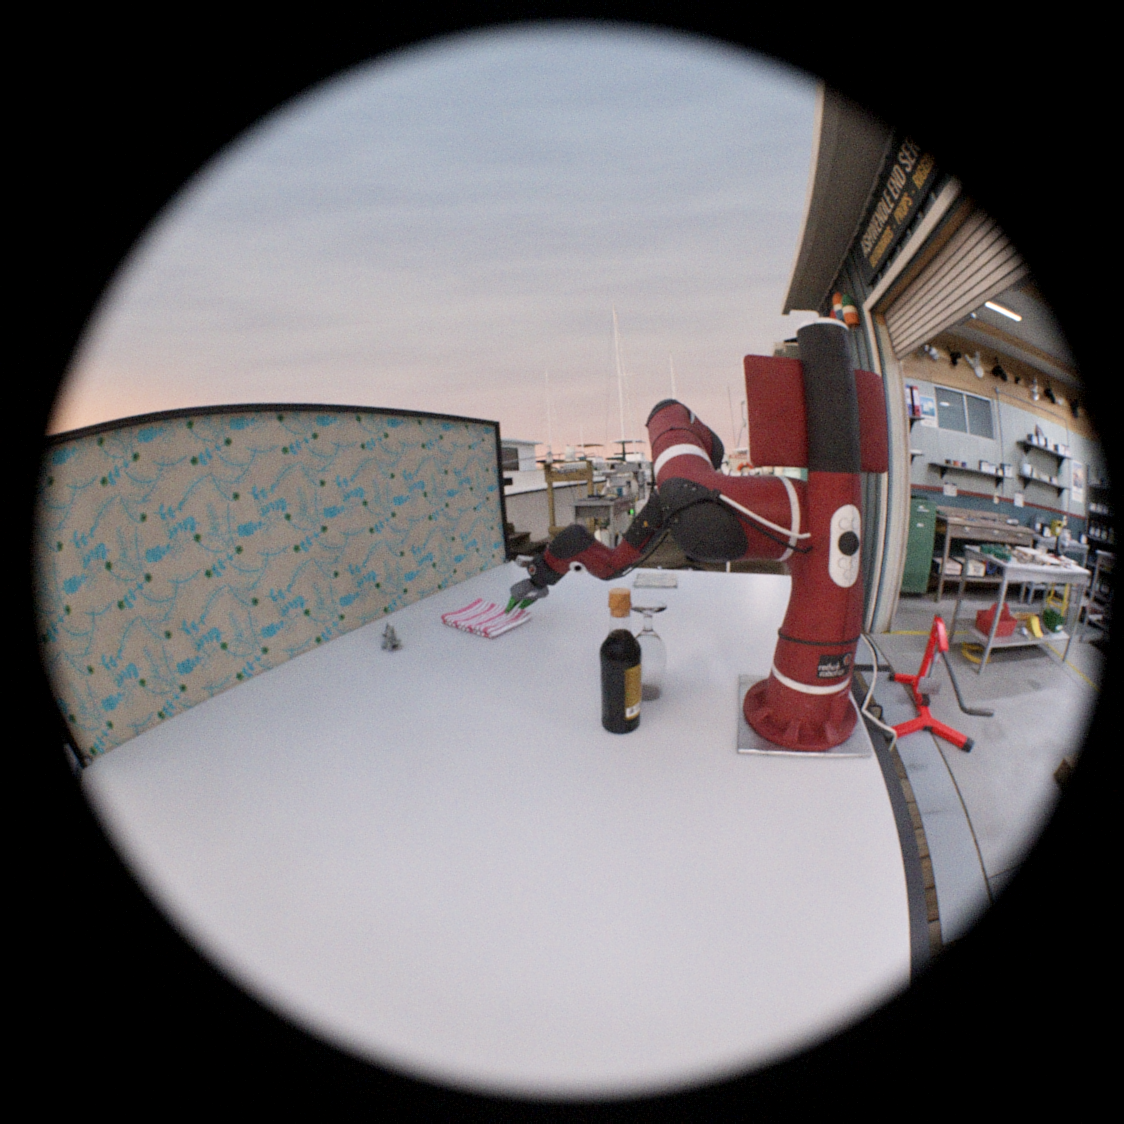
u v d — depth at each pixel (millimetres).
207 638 535
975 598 2131
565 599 1175
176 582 461
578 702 621
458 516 1411
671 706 584
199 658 507
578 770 454
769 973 125
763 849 280
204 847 176
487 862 303
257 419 628
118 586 302
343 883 234
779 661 474
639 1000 131
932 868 393
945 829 498
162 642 412
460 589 1346
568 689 664
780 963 131
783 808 329
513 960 182
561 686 676
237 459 596
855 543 374
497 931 215
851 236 1253
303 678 676
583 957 187
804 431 411
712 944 180
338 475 893
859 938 114
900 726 1085
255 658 660
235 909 119
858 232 1149
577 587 1294
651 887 263
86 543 208
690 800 378
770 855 268
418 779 428
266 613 700
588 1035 95
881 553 1926
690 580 1286
